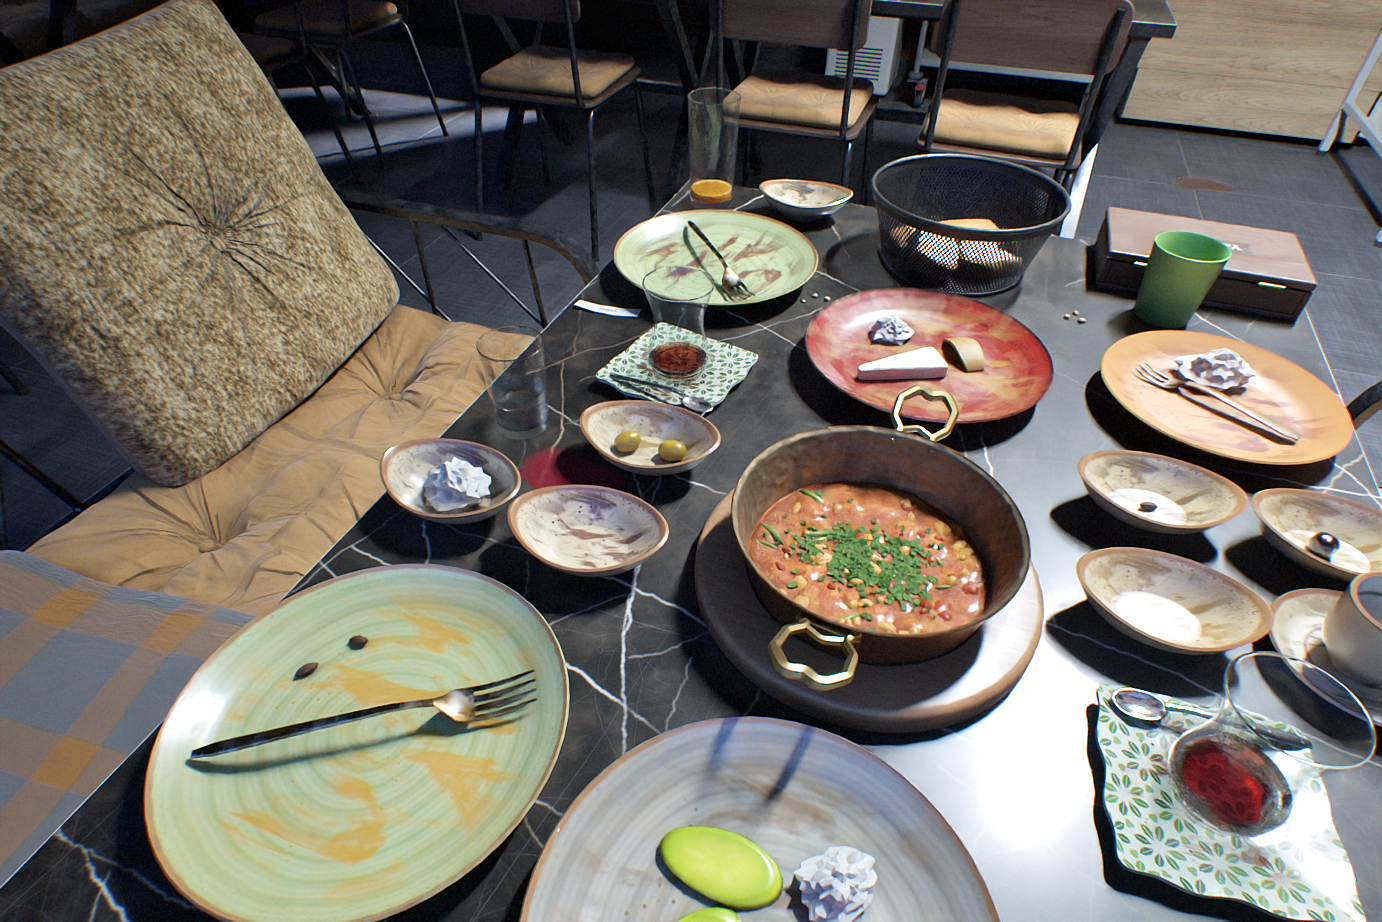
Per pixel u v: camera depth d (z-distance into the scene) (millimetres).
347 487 1013
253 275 1064
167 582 923
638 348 775
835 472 611
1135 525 588
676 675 508
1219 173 3112
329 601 525
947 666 491
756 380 754
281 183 1103
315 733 468
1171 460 625
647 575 571
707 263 916
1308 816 433
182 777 435
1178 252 834
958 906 389
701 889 401
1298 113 3263
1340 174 3116
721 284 879
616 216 2763
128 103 933
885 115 2510
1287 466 667
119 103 925
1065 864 422
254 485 1028
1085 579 529
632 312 842
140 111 942
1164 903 408
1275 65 3192
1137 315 846
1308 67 3161
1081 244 977
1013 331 784
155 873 415
